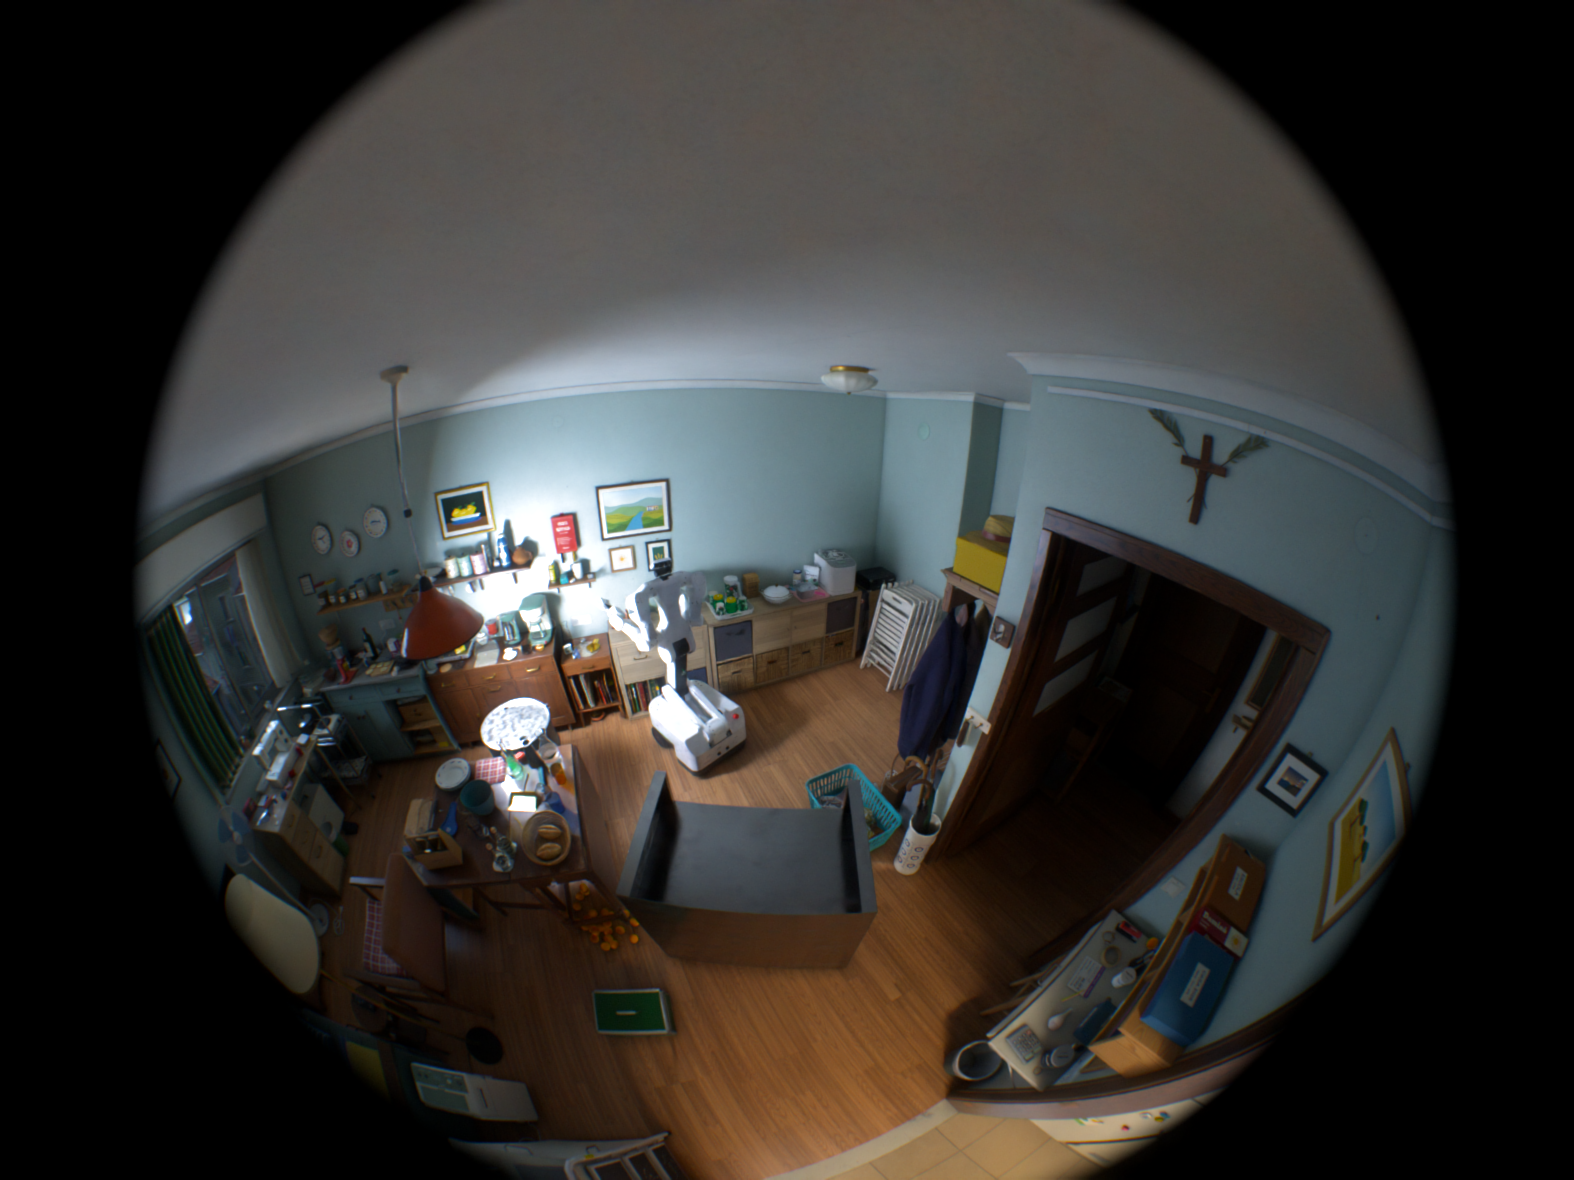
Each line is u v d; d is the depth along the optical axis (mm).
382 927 491
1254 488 521
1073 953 774
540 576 2693
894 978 1294
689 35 73
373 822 1444
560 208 278
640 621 2264
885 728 3089
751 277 629
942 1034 951
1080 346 773
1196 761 1663
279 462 1100
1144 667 2164
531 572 2647
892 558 3935
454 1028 521
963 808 1726
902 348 1303
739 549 3434
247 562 875
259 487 1001
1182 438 682
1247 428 497
